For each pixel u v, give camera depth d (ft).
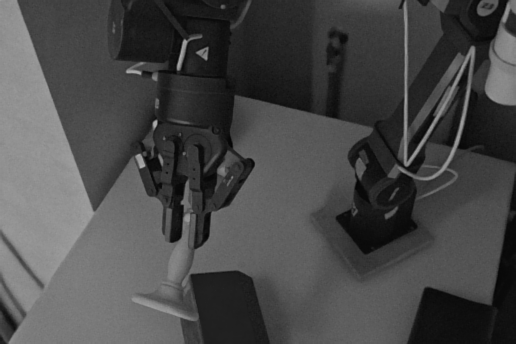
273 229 3.273
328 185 3.442
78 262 3.180
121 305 3.024
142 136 3.859
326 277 3.089
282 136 3.675
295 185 3.448
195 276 2.795
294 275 3.101
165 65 3.899
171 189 2.170
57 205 3.628
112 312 3.002
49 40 2.770
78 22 2.936
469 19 2.187
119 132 3.578
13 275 4.660
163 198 2.189
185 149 2.124
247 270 3.126
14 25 2.620
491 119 4.798
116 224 3.319
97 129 3.346
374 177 2.806
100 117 3.343
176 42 1.981
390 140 2.748
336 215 3.268
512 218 4.239
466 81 2.506
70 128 3.106
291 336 2.903
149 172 2.198
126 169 3.551
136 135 3.782
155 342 2.902
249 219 3.316
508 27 2.084
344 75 4.995
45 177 3.444
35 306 3.032
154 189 2.199
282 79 5.257
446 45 2.463
